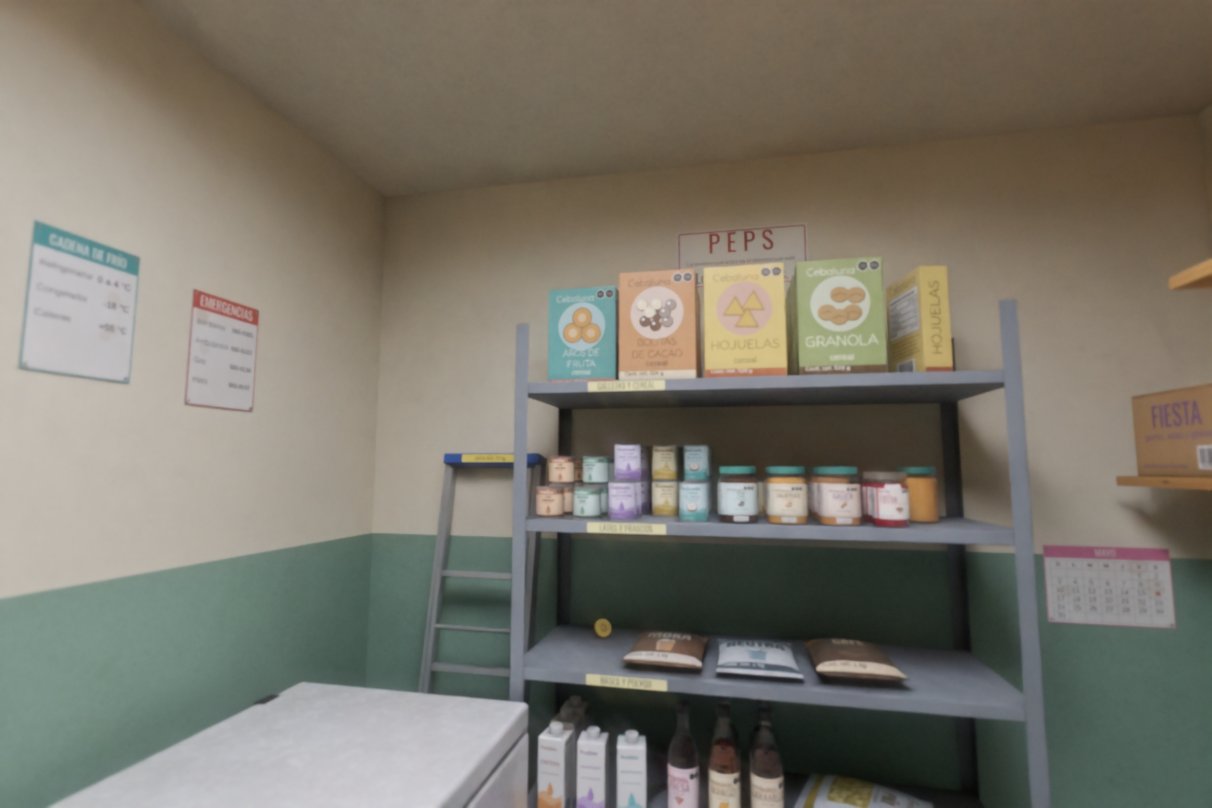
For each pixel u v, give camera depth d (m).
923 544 1.800
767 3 1.350
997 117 1.782
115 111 1.306
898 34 1.444
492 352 2.166
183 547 1.447
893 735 1.766
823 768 1.798
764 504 1.662
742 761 1.848
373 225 2.241
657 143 1.934
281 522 1.760
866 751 1.777
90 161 1.253
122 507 1.305
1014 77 1.600
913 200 1.906
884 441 1.853
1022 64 1.548
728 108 1.744
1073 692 1.681
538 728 1.993
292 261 1.824
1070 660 1.690
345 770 1.169
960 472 1.760
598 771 1.541
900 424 1.848
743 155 2.006
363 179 2.185
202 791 1.091
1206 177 1.734
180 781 1.125
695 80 1.619
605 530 1.550
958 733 1.721
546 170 2.114
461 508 2.131
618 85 1.642
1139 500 1.693
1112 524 1.702
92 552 1.243
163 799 1.065
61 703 1.181
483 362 2.169
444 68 1.575
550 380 1.766
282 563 1.761
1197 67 1.557
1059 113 1.760
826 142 1.923
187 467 1.462
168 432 1.415
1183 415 1.412
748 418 1.948
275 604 1.732
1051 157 1.832
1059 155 1.828
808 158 1.991
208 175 1.536
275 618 1.731
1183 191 1.747
